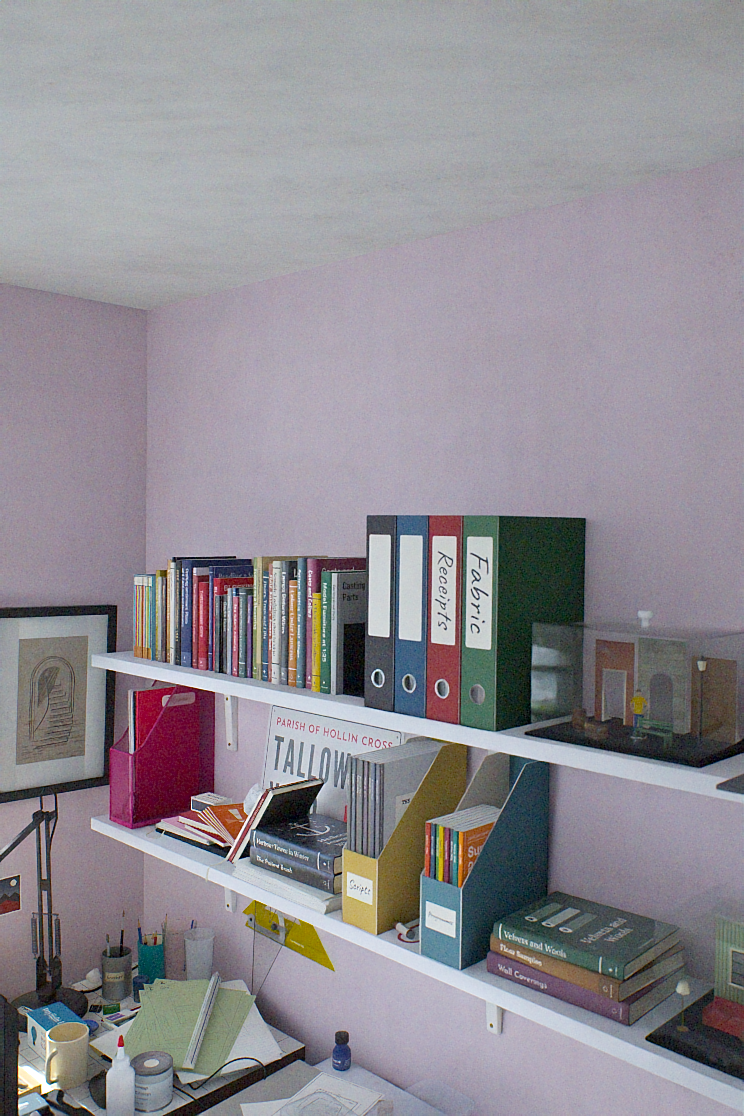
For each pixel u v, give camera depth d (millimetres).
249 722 2320
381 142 1442
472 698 1536
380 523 1671
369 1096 1916
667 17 1080
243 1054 2021
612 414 1636
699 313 1528
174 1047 2016
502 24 1099
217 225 1853
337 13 1080
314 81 1246
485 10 1070
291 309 2198
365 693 1701
